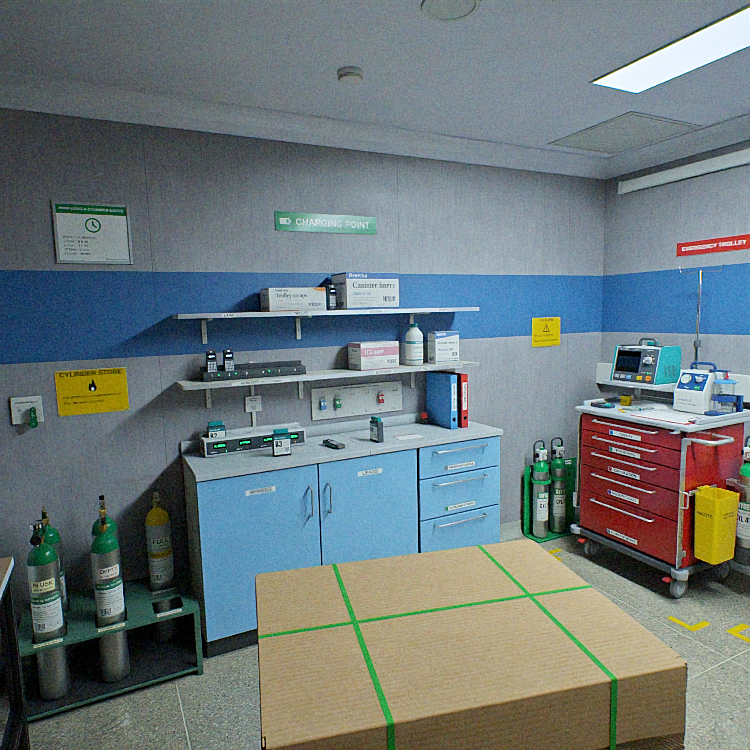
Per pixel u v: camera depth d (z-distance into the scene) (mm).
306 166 2930
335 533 2716
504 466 3753
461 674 1129
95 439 2599
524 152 3493
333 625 1317
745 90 2626
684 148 3363
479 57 2210
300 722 1008
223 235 2772
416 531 2933
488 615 1344
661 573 3242
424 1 1790
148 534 2554
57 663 2222
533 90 2559
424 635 1268
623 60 2271
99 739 2073
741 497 2889
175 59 2159
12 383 2428
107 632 2236
